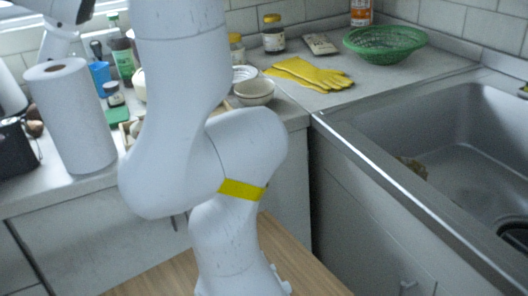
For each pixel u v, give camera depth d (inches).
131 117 43.66
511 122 40.59
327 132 38.12
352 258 44.49
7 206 32.76
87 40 48.92
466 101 44.21
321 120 39.02
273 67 51.33
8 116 43.90
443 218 26.44
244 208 22.90
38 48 48.60
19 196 33.22
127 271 42.11
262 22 58.33
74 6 29.39
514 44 42.44
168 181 19.40
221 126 21.32
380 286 40.06
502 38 43.54
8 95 43.57
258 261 26.18
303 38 60.71
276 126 22.32
